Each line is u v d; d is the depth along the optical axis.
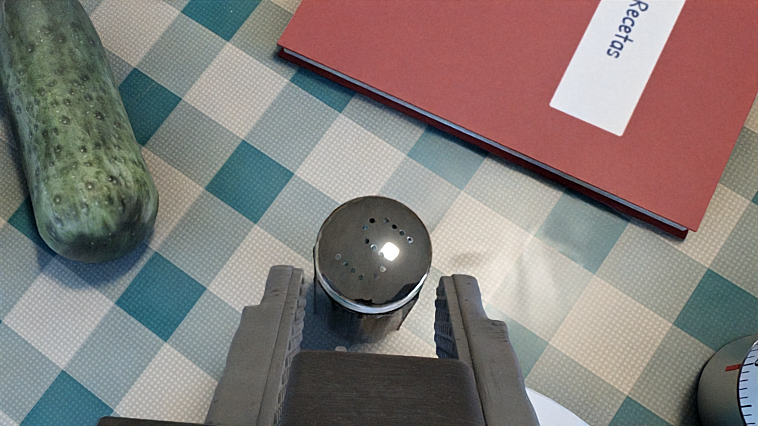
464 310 0.214
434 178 0.354
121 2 0.392
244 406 0.171
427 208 0.351
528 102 0.347
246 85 0.374
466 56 0.356
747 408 0.280
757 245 0.335
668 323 0.329
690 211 0.329
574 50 0.352
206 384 0.339
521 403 0.172
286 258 0.350
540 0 0.360
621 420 0.321
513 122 0.345
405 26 0.362
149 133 0.372
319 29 0.365
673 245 0.338
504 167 0.353
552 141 0.342
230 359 0.191
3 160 0.375
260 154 0.364
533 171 0.351
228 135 0.368
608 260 0.338
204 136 0.369
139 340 0.346
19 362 0.348
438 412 0.115
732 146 0.335
